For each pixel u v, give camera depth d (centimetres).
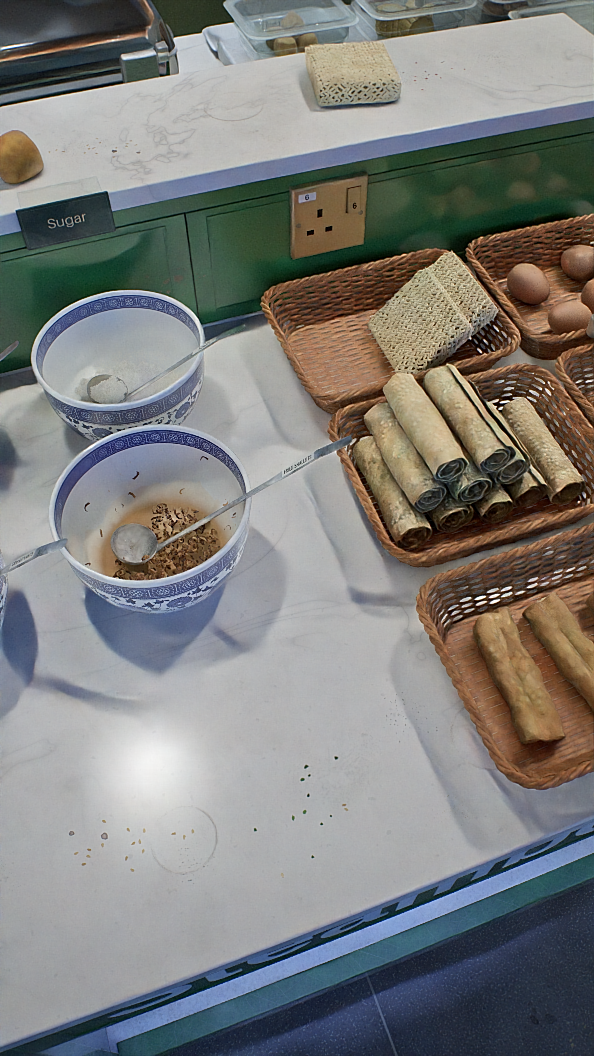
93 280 86.7
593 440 78.4
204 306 94.5
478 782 64.2
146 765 65.3
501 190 96.0
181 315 84.2
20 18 100.4
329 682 69.4
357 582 75.4
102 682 69.6
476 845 61.3
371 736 66.6
